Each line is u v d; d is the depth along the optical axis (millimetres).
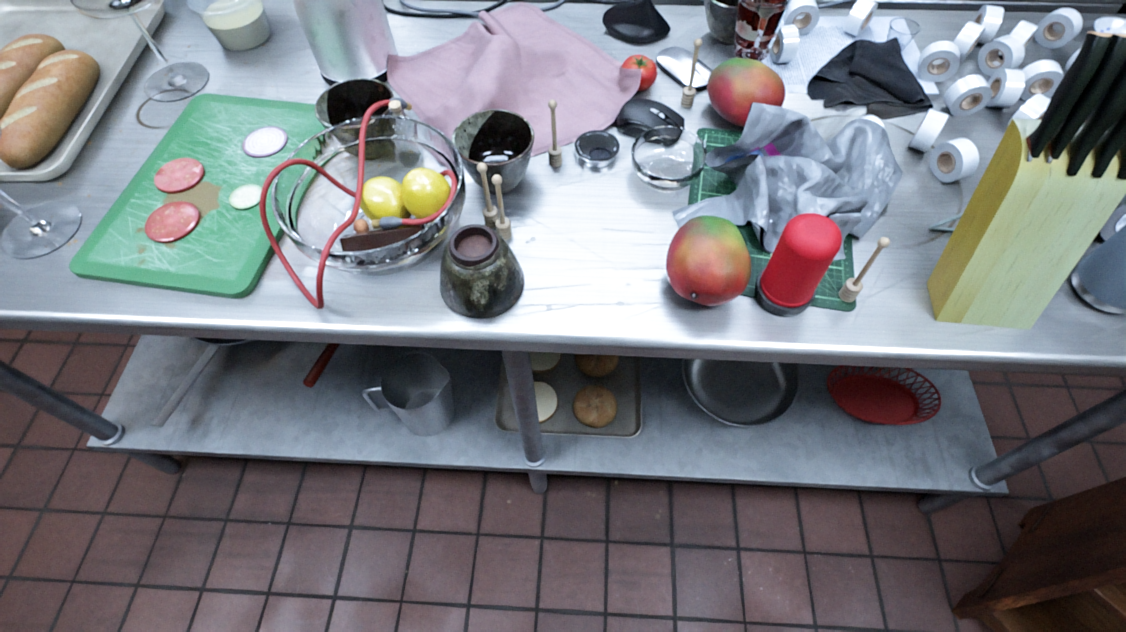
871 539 1444
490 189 820
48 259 794
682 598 1381
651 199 837
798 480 1273
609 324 729
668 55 979
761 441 1320
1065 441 1036
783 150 827
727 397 1375
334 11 859
